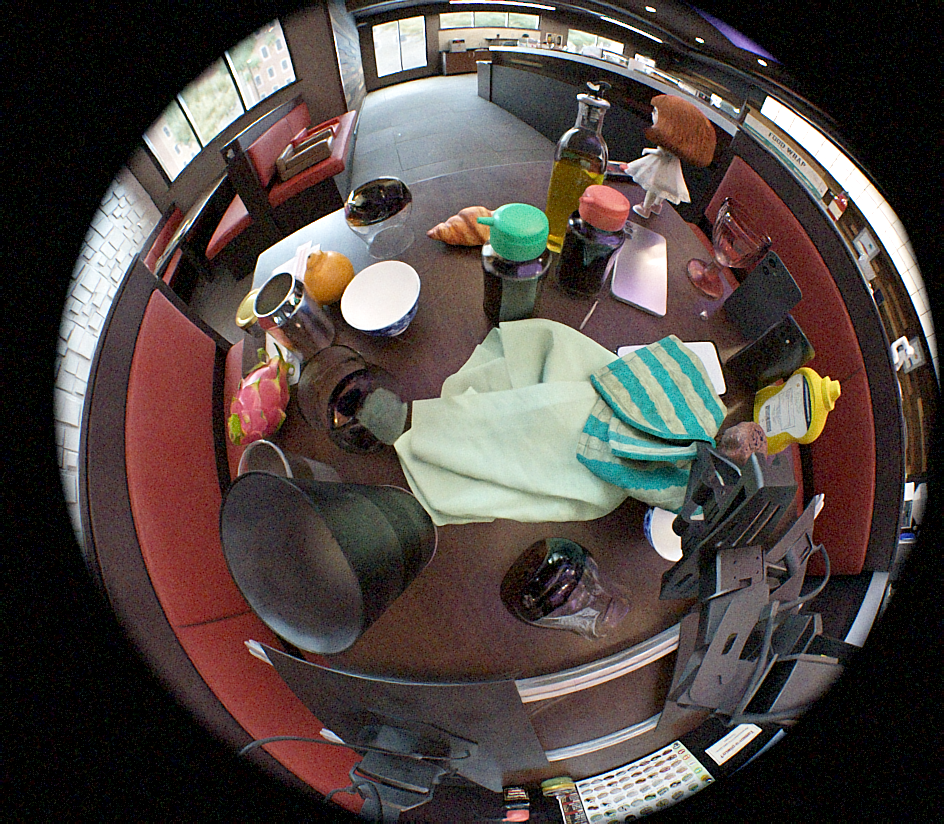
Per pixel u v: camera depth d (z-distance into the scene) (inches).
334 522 4.47
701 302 14.61
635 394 11.67
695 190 31.49
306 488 4.78
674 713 5.82
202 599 7.39
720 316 14.44
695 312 14.38
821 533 14.07
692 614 8.90
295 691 6.24
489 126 66.40
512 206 8.51
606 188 9.06
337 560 9.33
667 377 11.88
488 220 8.38
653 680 8.73
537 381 12.69
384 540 6.01
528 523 11.66
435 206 15.98
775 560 9.10
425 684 8.13
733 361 12.76
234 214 34.98
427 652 9.87
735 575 4.46
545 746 6.85
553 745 6.85
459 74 112.09
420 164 58.78
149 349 8.82
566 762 5.29
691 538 6.75
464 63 96.10
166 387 12.02
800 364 8.53
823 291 12.25
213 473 18.03
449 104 76.56
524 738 6.57
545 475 11.53
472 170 17.18
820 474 17.27
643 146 35.34
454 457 11.64
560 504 11.29
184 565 7.56
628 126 34.20
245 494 4.83
